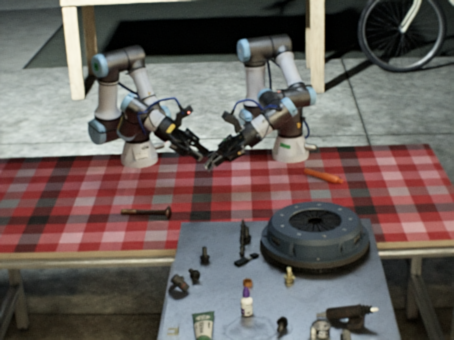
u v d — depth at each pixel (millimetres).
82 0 5732
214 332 1783
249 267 2030
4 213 2657
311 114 5557
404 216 2521
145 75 2789
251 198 2684
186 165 2953
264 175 2845
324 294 1903
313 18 5754
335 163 2913
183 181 2828
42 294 3611
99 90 2783
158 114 2651
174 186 2794
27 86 6421
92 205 2686
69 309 3494
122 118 2702
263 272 2006
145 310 3467
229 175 2858
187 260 2075
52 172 2947
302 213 2129
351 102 5747
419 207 2571
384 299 1870
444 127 5244
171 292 1940
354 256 1999
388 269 3683
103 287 3649
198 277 1977
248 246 2127
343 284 1938
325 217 2093
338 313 1783
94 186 2821
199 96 5998
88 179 2877
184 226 2244
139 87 2781
